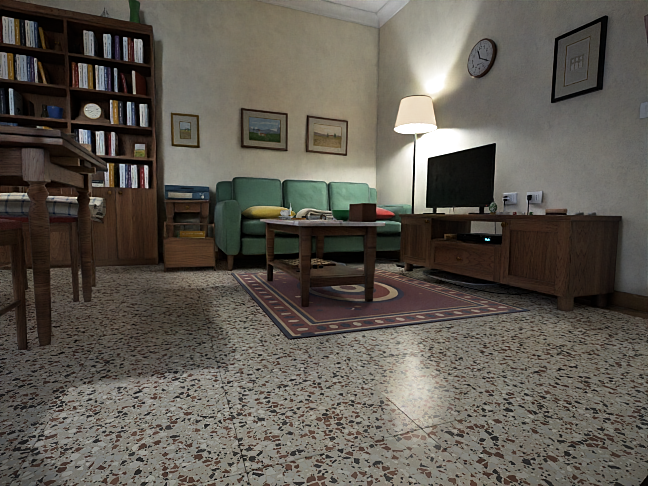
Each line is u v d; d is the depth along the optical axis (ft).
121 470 2.304
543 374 3.785
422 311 6.137
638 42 6.400
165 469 2.318
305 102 13.562
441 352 4.357
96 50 10.619
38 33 9.812
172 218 10.981
